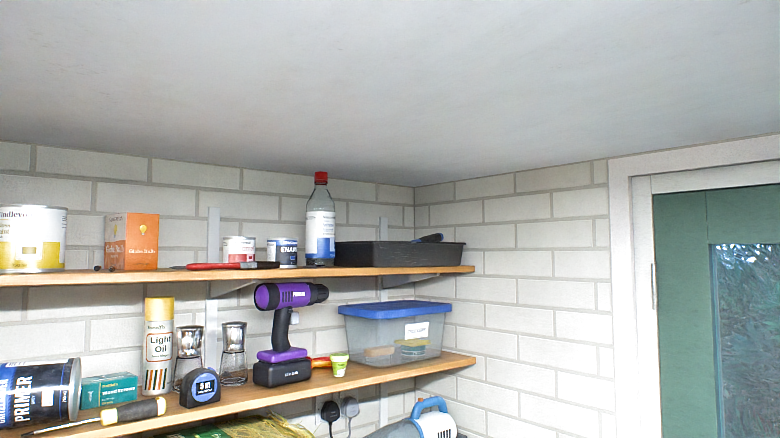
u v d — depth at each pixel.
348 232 1.537
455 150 1.125
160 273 0.928
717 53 0.584
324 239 1.288
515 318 1.379
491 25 0.513
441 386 1.577
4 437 0.814
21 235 0.866
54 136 0.992
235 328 1.141
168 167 1.216
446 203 1.603
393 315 1.303
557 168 1.303
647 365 1.122
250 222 1.342
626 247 1.159
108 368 1.110
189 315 1.226
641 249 1.145
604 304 1.189
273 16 0.494
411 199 1.708
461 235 1.544
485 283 1.464
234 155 1.181
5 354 0.999
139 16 0.494
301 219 1.437
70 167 1.088
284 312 1.165
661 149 1.110
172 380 1.193
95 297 1.103
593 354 1.204
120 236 1.036
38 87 0.702
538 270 1.331
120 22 0.506
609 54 0.587
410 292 1.680
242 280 1.110
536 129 0.937
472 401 1.479
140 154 1.170
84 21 0.504
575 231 1.256
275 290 1.140
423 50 0.575
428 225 1.661
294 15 0.491
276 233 1.385
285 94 0.733
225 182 1.303
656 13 0.487
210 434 1.111
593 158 1.218
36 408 0.836
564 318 1.267
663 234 1.110
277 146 1.084
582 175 1.248
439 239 1.534
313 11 0.483
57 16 0.494
